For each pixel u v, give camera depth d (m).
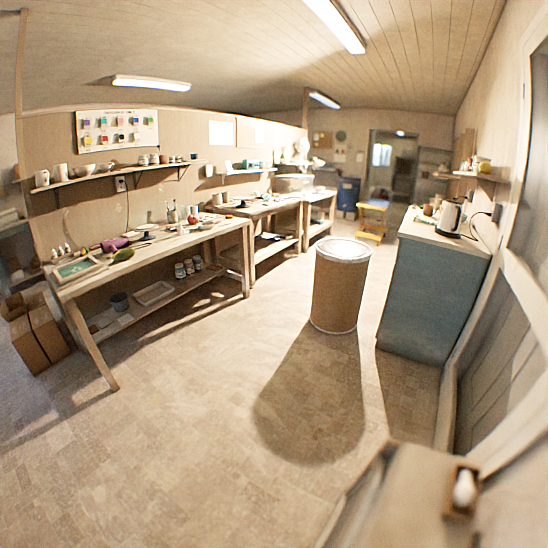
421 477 0.425
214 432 1.105
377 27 1.284
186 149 1.933
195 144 1.995
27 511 0.410
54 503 0.520
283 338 1.817
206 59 2.060
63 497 0.570
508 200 0.930
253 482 0.876
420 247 1.288
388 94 3.139
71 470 0.715
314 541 0.621
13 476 0.519
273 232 3.493
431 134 3.844
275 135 2.956
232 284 2.543
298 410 1.257
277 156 3.130
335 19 1.165
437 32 1.110
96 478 0.731
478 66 1.394
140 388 1.302
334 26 1.270
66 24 0.728
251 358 1.621
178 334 1.801
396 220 5.418
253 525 0.687
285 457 1.000
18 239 2.353
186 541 0.579
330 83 2.994
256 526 0.683
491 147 1.259
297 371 1.525
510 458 0.354
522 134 0.692
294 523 0.700
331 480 0.883
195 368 1.507
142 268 1.895
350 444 1.053
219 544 0.592
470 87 1.911
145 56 1.688
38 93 1.561
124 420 1.079
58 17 0.619
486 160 1.081
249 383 1.426
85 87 1.992
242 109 5.076
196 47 1.724
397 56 1.750
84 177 1.132
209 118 2.018
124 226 1.656
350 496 0.717
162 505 0.709
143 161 1.514
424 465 0.453
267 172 3.046
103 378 1.316
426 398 1.266
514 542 0.165
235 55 2.030
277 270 2.861
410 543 0.279
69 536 0.415
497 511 0.280
